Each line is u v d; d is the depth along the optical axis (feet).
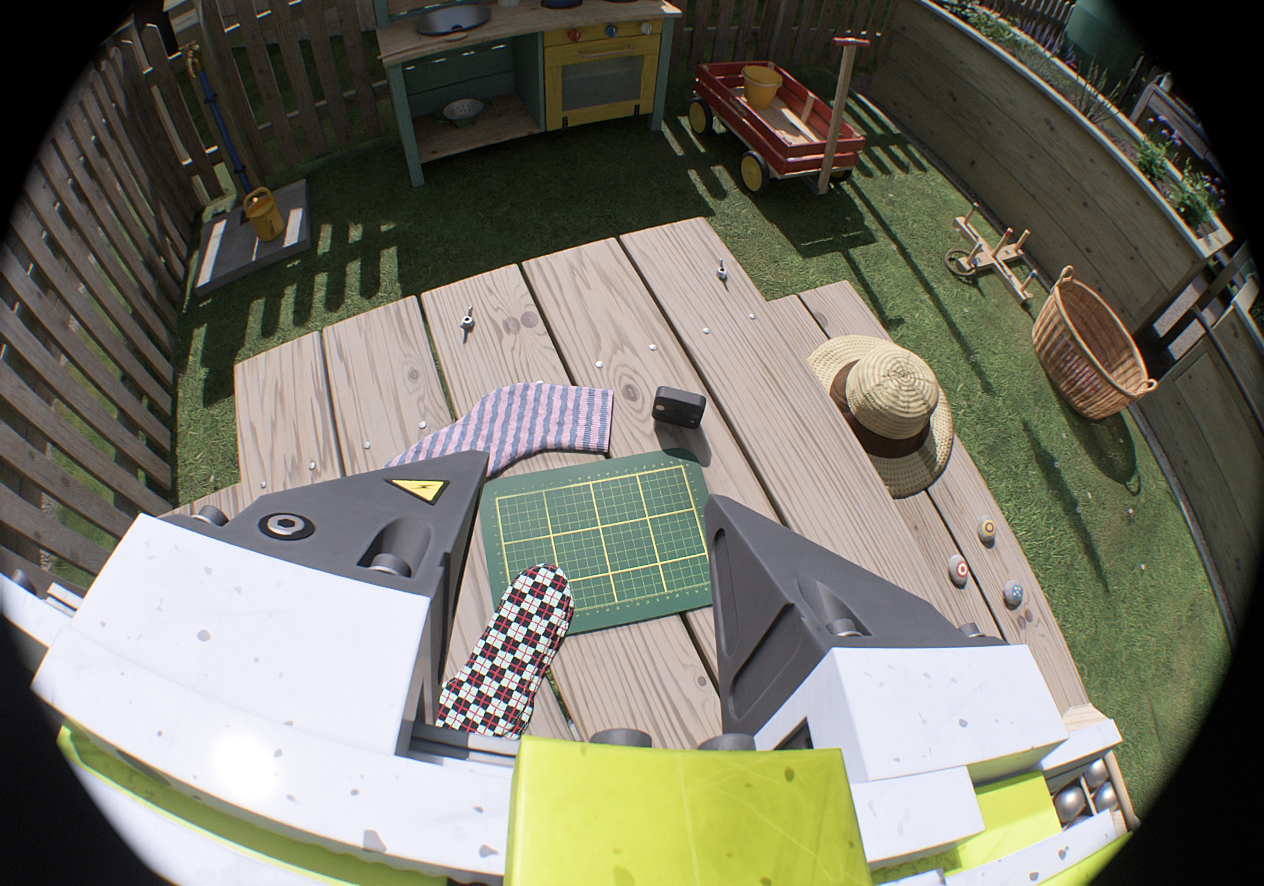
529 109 6.451
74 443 2.659
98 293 3.271
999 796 0.189
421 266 5.570
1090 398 4.964
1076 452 4.996
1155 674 3.733
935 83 6.757
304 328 5.139
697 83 6.556
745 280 2.528
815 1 6.980
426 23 5.089
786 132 6.389
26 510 1.944
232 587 0.171
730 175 6.562
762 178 6.031
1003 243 5.962
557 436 2.075
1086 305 5.368
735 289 2.497
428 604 0.196
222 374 4.824
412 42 4.771
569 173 6.389
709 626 1.805
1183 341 6.283
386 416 2.098
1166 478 4.919
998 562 2.891
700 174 6.524
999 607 2.755
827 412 2.221
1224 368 3.884
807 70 8.427
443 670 0.287
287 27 4.565
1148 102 6.686
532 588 1.805
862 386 3.010
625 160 6.572
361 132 6.837
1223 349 3.770
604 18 5.118
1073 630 4.036
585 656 1.737
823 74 8.423
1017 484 4.765
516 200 6.109
